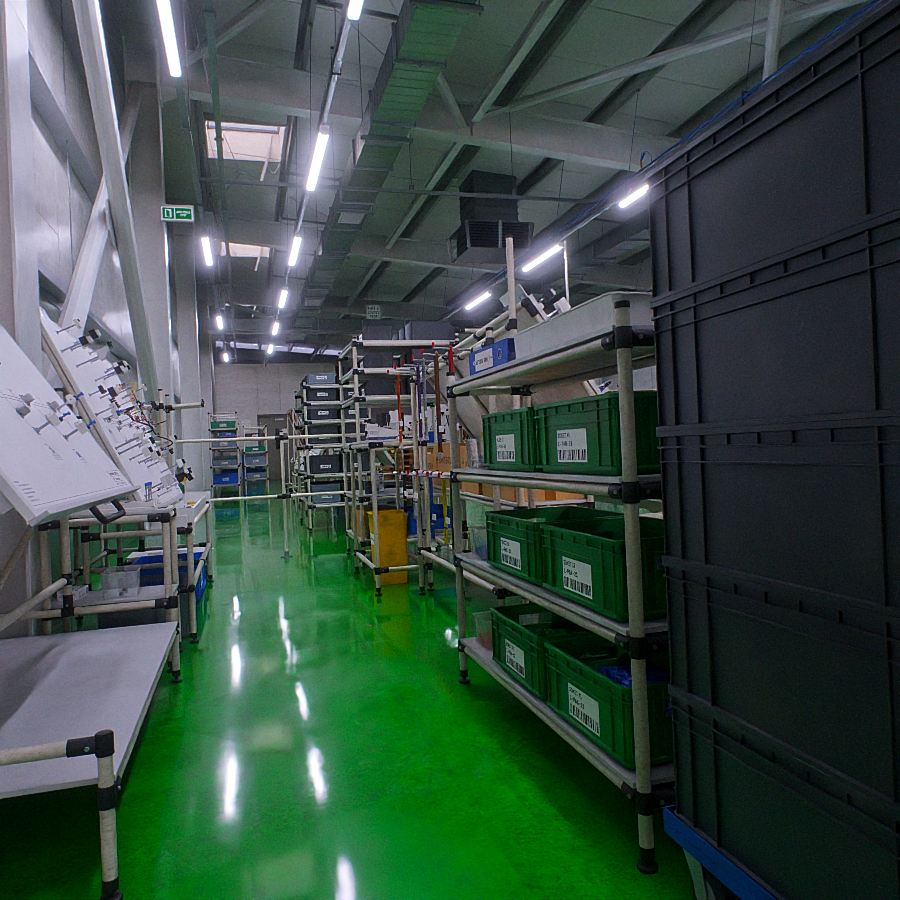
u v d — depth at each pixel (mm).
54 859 1531
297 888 1390
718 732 1148
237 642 3260
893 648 836
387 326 5354
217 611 3941
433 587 4346
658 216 1260
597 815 1610
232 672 2808
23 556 2788
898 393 815
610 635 1481
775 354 999
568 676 1718
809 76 920
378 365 5332
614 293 1445
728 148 1075
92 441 2541
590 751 1591
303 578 4868
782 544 1002
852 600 881
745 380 1061
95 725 1668
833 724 928
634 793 1415
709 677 1167
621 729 1485
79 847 1574
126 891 1405
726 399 1104
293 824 1631
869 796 869
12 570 2777
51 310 5247
